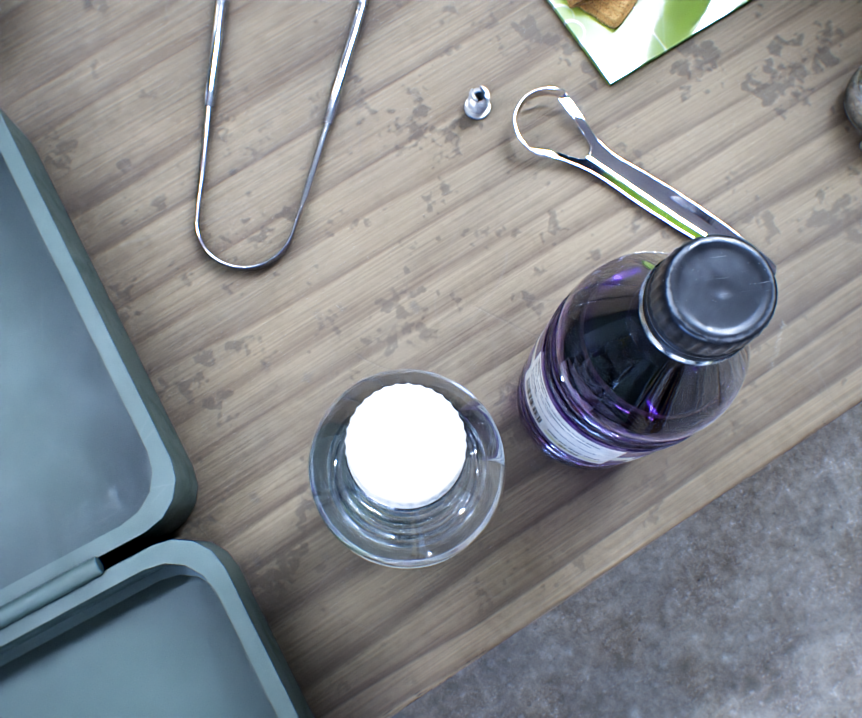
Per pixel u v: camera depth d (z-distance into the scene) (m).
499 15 0.489
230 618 0.383
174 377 0.452
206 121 0.472
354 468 0.240
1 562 0.428
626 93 0.481
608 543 0.437
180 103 0.479
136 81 0.481
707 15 0.486
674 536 1.283
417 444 0.241
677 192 0.467
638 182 0.470
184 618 0.415
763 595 1.268
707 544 1.281
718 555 1.278
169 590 0.417
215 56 0.478
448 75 0.482
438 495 0.241
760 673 1.249
